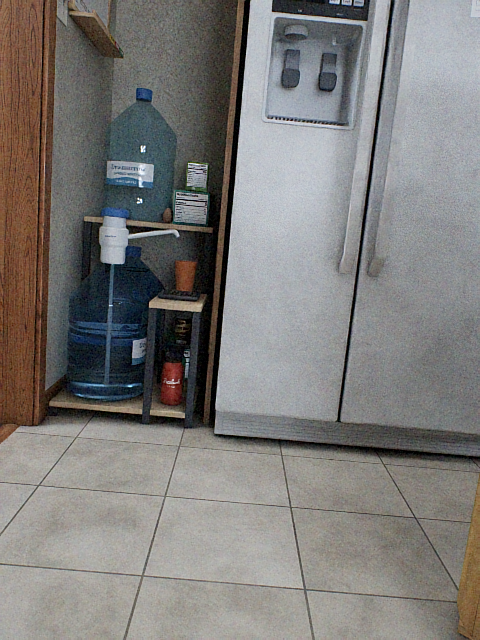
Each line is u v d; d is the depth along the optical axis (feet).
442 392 5.363
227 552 3.676
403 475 5.139
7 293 5.232
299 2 4.742
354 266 5.152
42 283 5.244
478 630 2.883
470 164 4.986
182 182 7.600
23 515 3.889
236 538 3.850
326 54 5.142
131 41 7.283
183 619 3.022
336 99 5.263
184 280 6.289
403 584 3.510
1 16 4.805
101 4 6.406
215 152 7.529
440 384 5.349
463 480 5.153
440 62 4.835
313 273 5.162
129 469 4.743
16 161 5.019
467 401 5.379
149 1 7.197
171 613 3.059
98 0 6.275
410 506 4.551
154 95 7.401
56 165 5.485
